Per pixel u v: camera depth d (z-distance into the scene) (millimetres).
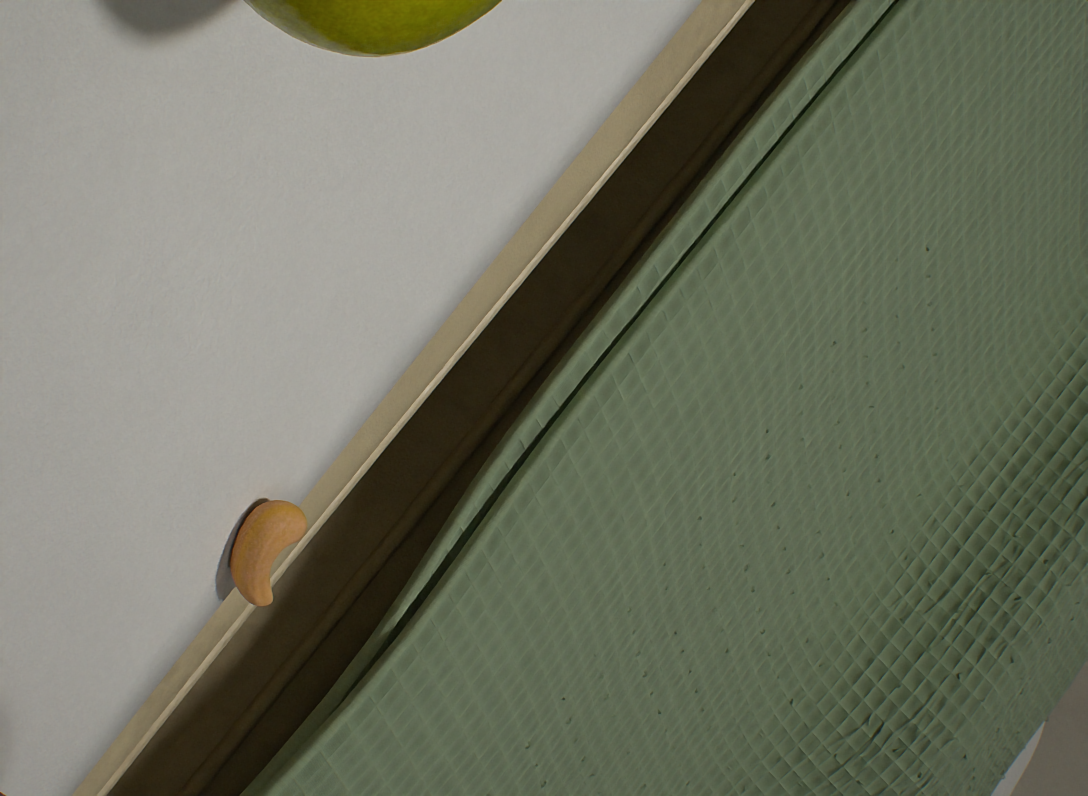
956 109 801
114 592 572
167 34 483
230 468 587
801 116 725
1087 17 864
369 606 702
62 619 559
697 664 875
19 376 499
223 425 575
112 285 510
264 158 533
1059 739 1711
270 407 588
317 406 606
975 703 965
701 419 753
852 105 737
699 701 898
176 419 557
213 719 683
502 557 690
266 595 607
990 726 977
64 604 556
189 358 549
